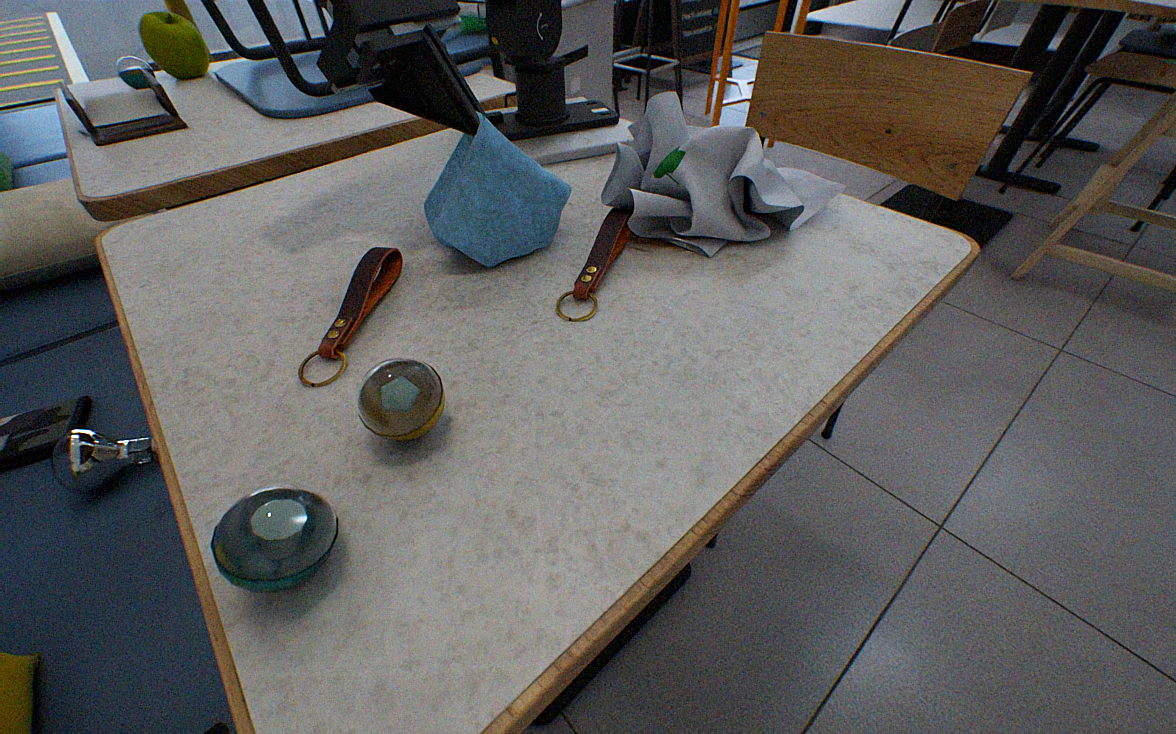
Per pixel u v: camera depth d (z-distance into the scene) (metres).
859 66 0.778
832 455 1.147
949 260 0.406
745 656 0.850
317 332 0.361
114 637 0.473
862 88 0.789
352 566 0.234
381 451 0.282
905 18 3.525
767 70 0.875
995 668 0.829
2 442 0.629
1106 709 0.785
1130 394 1.252
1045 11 1.451
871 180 2.180
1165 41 1.974
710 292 0.383
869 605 0.905
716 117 2.410
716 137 0.405
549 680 0.199
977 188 2.093
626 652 0.860
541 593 0.223
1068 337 1.412
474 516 0.251
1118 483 1.072
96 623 0.483
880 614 0.895
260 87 0.795
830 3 4.555
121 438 0.649
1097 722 0.774
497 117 0.604
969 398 1.257
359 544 0.242
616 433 0.287
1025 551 0.970
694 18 2.933
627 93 3.194
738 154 0.418
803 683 0.819
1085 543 0.979
